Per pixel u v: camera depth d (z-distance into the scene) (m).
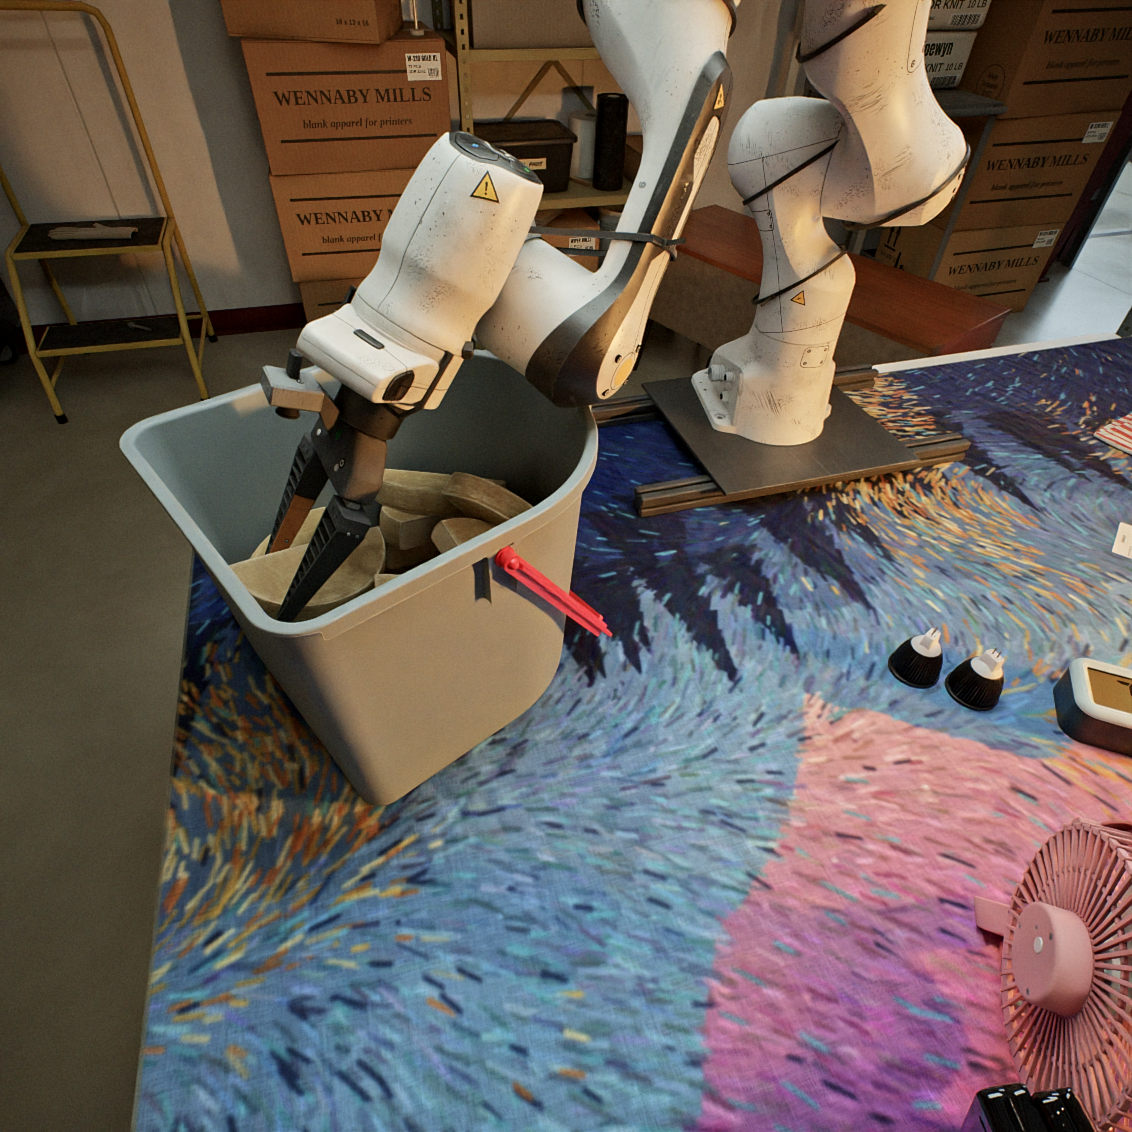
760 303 0.928
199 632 0.771
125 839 1.472
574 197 2.750
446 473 0.785
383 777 0.596
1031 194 3.057
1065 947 0.425
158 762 1.601
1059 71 2.733
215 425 0.623
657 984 0.535
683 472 1.009
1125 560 0.896
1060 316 3.457
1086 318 3.445
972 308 2.171
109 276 2.877
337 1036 0.506
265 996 0.523
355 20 2.161
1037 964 0.441
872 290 2.255
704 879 0.592
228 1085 0.485
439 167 0.466
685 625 0.797
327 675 0.477
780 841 0.618
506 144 2.601
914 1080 0.497
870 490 0.989
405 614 0.492
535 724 0.697
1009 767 0.677
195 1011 0.515
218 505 0.662
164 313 3.022
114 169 2.658
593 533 0.908
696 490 0.929
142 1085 0.484
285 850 0.601
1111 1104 0.382
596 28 0.502
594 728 0.695
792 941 0.559
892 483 1.002
